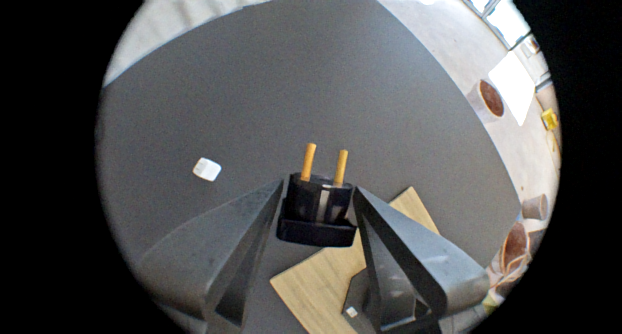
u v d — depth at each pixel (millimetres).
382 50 531
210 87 411
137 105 364
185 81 406
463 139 480
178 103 386
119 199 288
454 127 486
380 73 499
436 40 1871
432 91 513
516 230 806
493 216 422
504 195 450
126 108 354
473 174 450
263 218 69
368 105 459
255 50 463
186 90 399
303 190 85
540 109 2080
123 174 308
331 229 83
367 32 548
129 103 360
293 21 518
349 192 92
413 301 62
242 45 463
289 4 545
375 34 551
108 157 307
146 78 390
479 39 2181
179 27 439
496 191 448
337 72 476
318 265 322
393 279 67
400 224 66
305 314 286
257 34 482
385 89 483
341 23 544
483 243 392
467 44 2019
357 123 438
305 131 413
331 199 85
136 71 391
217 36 463
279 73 450
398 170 418
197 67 423
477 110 1157
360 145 423
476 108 1158
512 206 444
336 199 86
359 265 332
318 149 405
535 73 2536
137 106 363
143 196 307
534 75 2470
